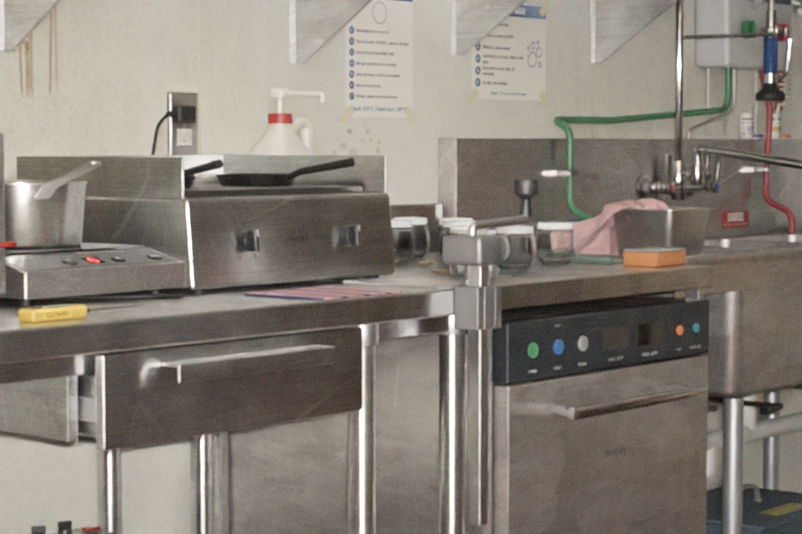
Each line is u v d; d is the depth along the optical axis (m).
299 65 3.684
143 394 2.547
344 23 3.592
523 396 3.154
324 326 2.792
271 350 2.722
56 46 3.234
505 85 4.163
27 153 3.197
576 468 3.277
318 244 3.094
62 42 3.244
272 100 3.632
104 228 2.996
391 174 3.901
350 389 2.858
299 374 2.773
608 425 3.345
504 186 4.108
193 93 3.476
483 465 3.030
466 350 3.170
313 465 3.392
